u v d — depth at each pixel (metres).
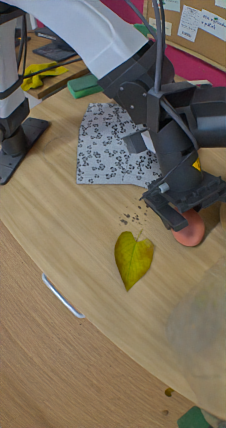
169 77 0.218
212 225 0.421
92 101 0.581
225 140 0.217
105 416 0.859
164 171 0.297
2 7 0.175
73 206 0.442
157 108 0.202
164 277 0.381
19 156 0.487
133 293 0.370
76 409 0.880
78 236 0.416
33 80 0.579
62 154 0.499
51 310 1.154
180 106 0.217
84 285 0.377
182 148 0.264
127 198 0.449
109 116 0.547
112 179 0.464
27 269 1.255
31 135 0.515
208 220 0.426
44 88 0.590
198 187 0.290
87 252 0.403
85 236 0.416
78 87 0.566
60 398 0.912
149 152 0.479
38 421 0.818
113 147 0.501
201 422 0.631
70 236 0.416
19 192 0.458
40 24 0.889
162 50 0.155
